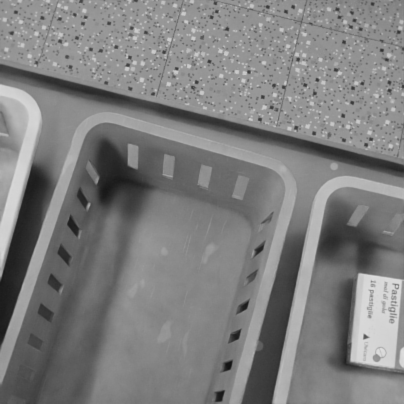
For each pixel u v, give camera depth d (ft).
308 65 6.241
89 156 2.722
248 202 2.889
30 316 2.541
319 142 2.996
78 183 2.679
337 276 2.943
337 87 6.207
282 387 2.470
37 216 2.968
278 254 2.564
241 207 2.944
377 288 2.865
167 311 2.892
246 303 2.922
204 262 2.938
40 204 2.979
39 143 3.033
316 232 2.585
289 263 2.961
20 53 6.179
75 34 6.231
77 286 2.901
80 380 2.826
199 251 2.946
